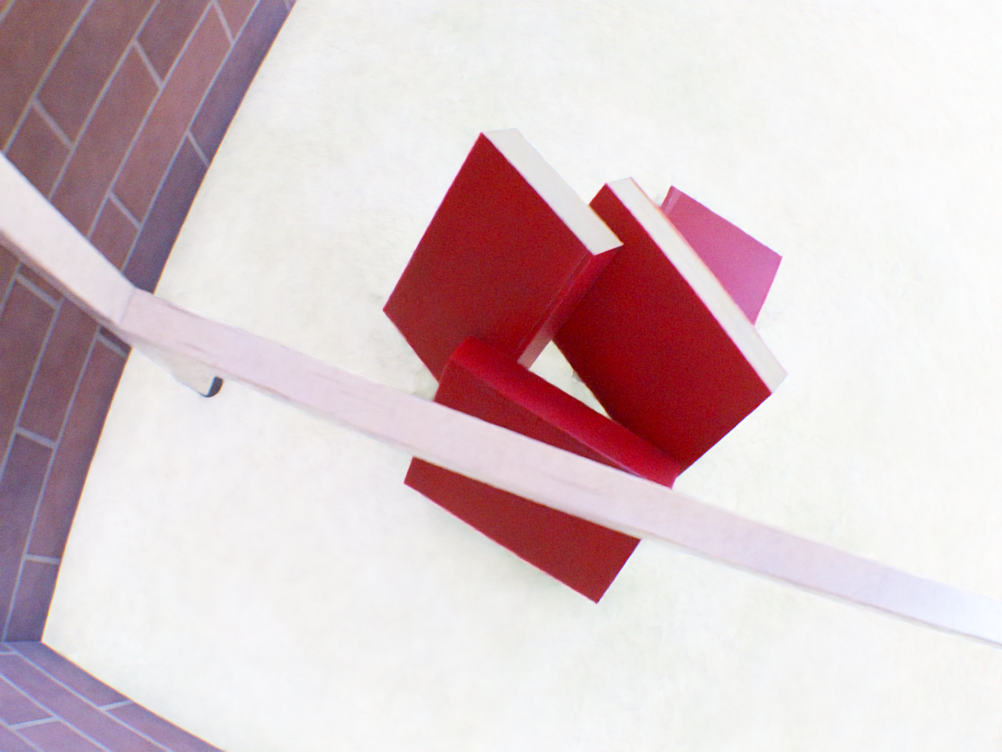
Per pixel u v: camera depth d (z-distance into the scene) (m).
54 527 0.639
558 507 0.483
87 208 0.574
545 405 0.579
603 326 0.601
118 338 0.687
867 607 0.447
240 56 0.749
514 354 0.609
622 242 0.569
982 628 0.431
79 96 0.510
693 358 0.556
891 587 0.443
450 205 0.609
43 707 0.486
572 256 0.549
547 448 0.472
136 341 0.530
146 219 0.677
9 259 0.487
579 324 0.615
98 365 0.662
